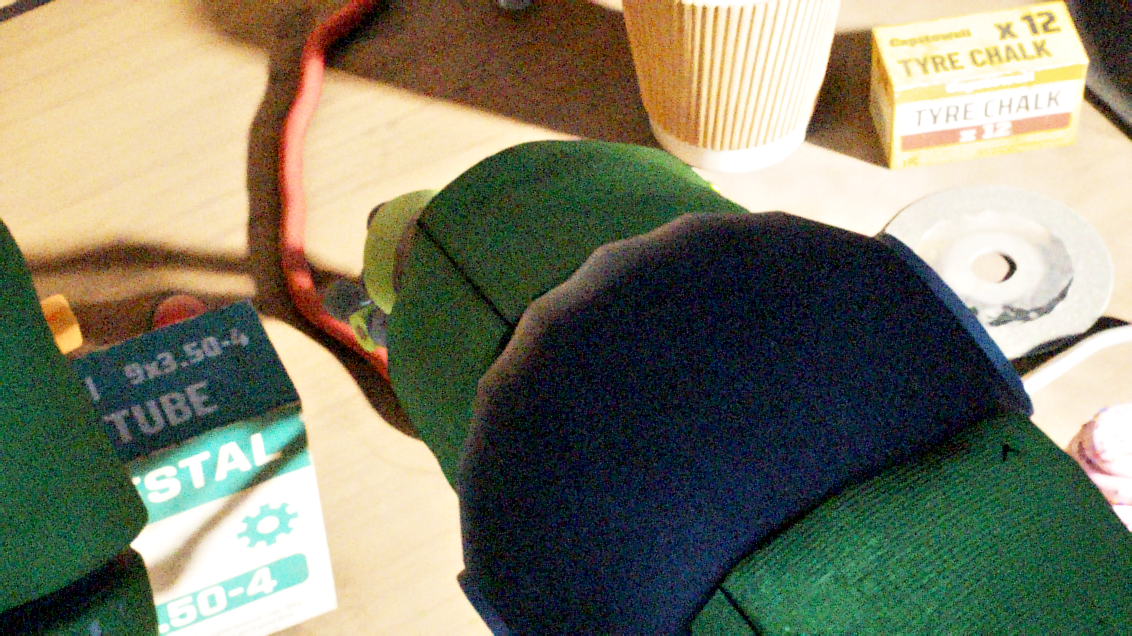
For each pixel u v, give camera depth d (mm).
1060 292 1176
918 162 1229
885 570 449
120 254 1216
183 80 1289
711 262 480
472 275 568
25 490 579
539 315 492
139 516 617
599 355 473
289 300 1193
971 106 1209
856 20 1297
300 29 1308
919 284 488
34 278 1208
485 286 556
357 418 1148
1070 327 1163
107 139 1264
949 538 452
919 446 465
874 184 1225
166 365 1004
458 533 1106
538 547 474
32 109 1280
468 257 575
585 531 466
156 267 1210
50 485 586
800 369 464
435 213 611
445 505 1115
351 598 1086
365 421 1146
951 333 483
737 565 455
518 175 601
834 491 459
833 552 451
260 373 999
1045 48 1206
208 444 987
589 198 567
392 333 609
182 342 1011
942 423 471
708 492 458
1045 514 459
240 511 1019
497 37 1300
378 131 1261
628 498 463
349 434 1142
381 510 1115
